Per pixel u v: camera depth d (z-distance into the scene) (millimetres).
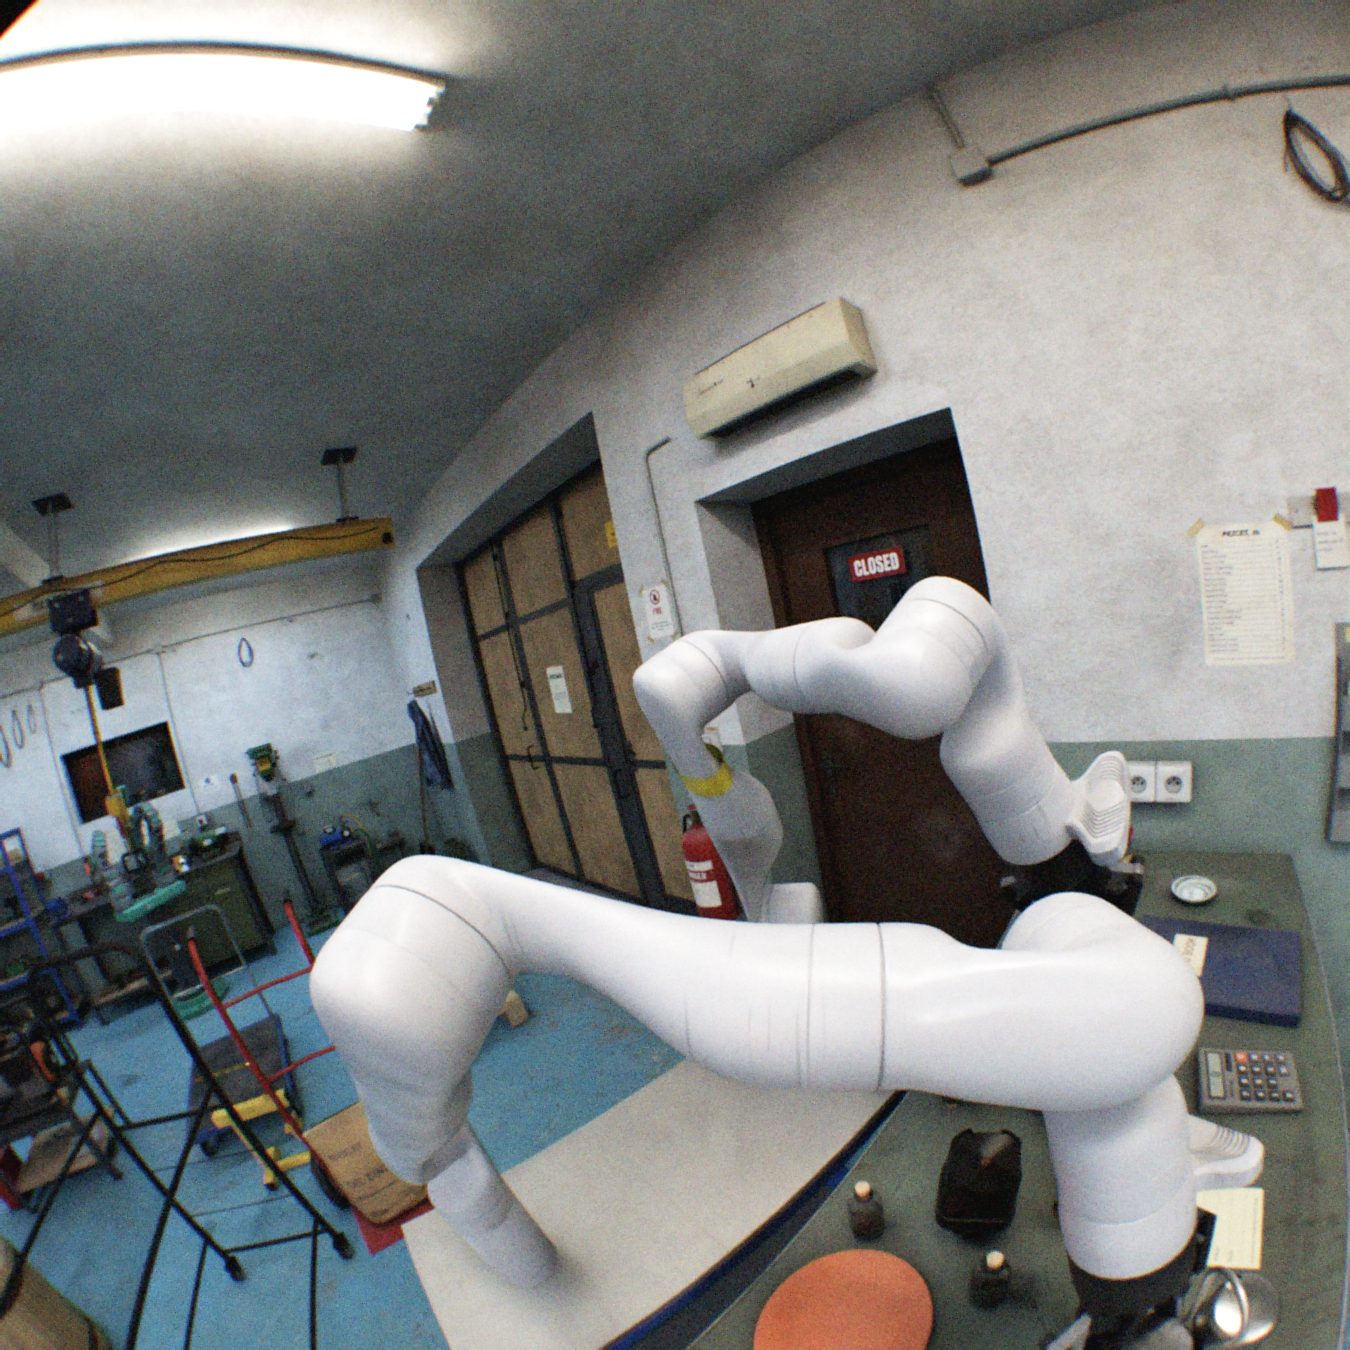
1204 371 748
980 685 343
